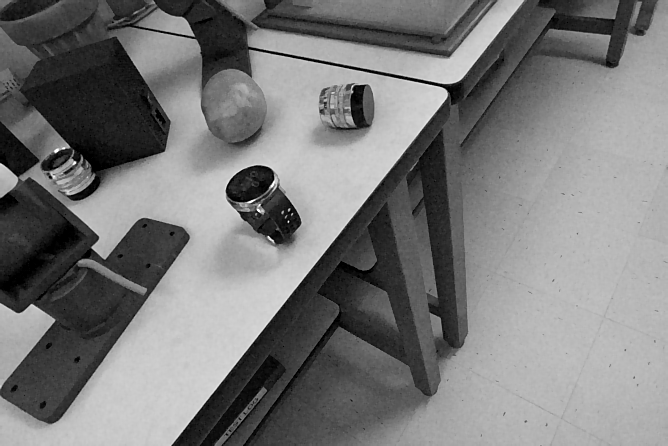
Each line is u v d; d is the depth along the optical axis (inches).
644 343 44.84
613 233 53.10
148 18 33.89
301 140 20.36
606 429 41.07
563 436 41.51
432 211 32.05
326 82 22.81
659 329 45.32
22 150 23.75
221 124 19.37
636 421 40.91
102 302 15.16
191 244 17.91
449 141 26.77
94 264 14.45
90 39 27.28
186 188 20.16
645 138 60.72
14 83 28.09
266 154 20.32
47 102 19.55
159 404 13.91
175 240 17.67
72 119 20.32
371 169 18.17
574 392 43.58
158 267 16.98
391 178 18.07
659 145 59.46
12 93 28.21
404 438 44.59
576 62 73.70
